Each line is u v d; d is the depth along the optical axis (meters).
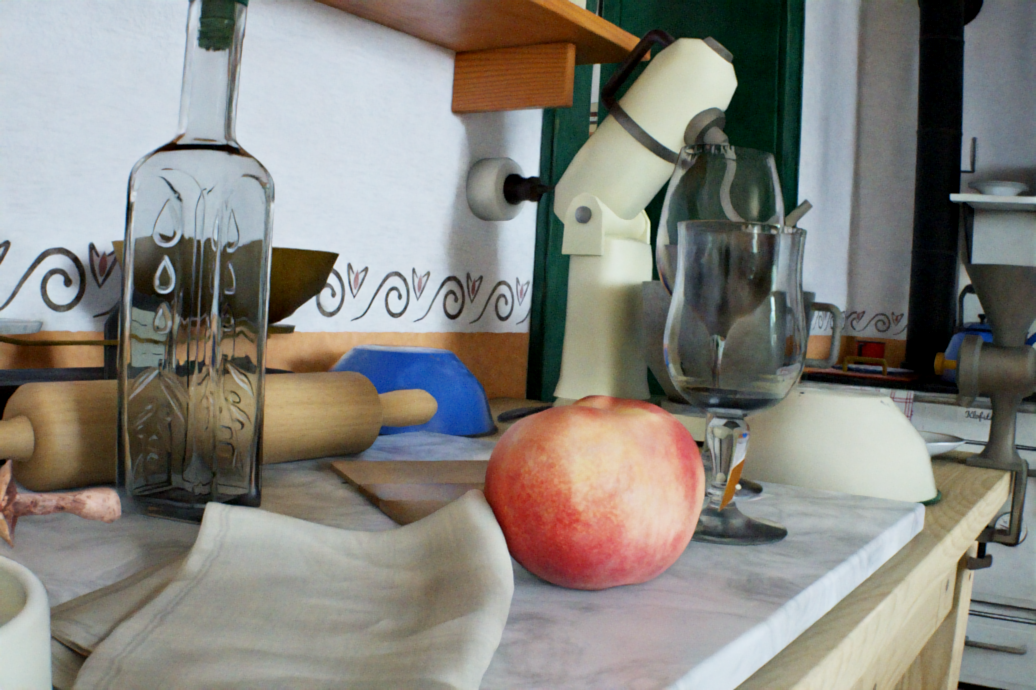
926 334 2.647
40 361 0.828
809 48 2.491
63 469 0.514
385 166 1.193
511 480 0.403
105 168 0.869
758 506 0.630
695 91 1.091
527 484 0.396
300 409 0.660
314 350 1.119
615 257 1.142
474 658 0.301
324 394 0.683
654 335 1.087
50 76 0.809
